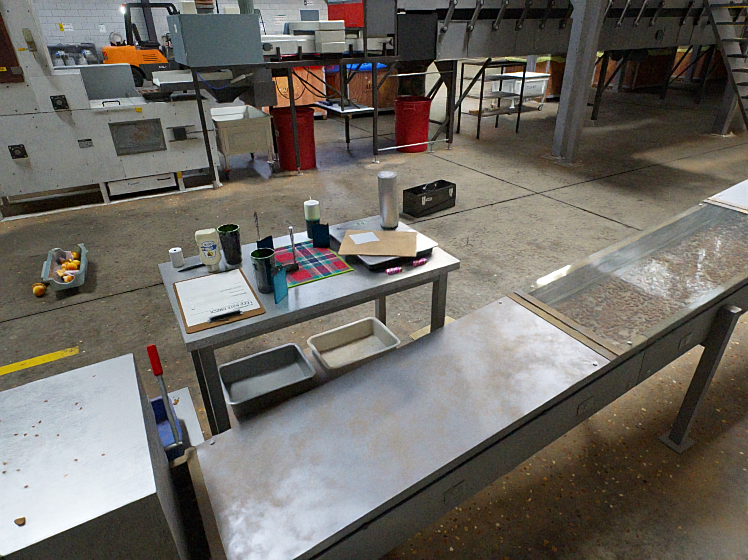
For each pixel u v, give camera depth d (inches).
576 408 57.34
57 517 29.33
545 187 200.47
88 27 675.06
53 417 36.81
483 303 119.30
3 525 28.91
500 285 127.24
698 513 68.21
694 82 503.97
